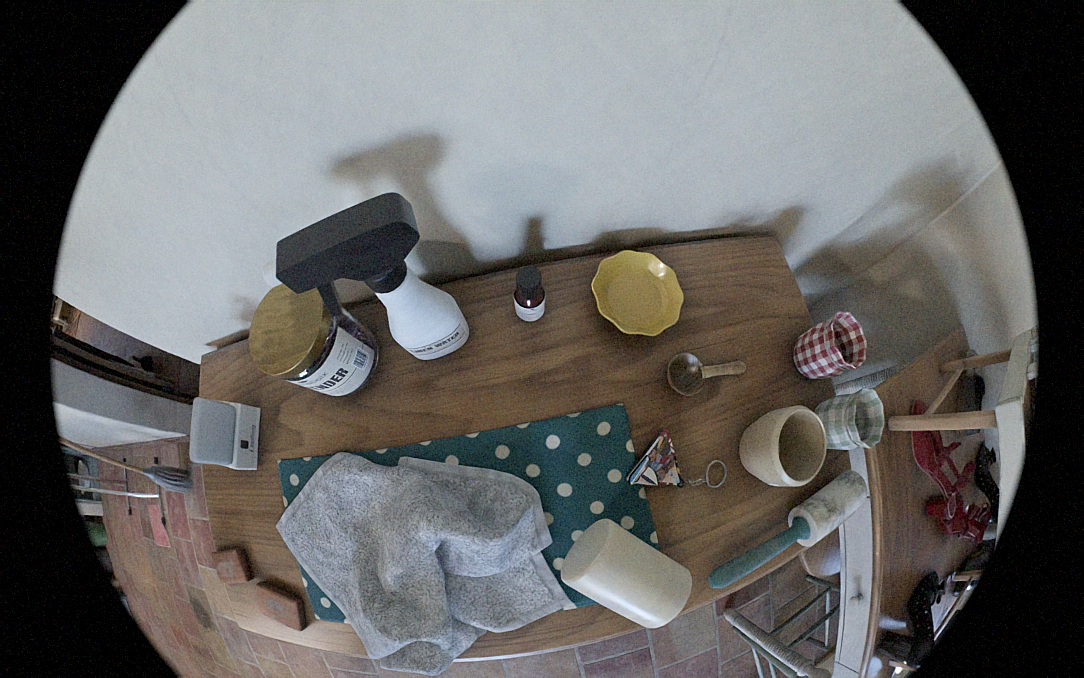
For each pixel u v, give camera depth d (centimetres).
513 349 34.5
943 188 29.7
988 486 21.5
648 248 38.7
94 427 44.9
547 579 27.1
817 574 51.2
